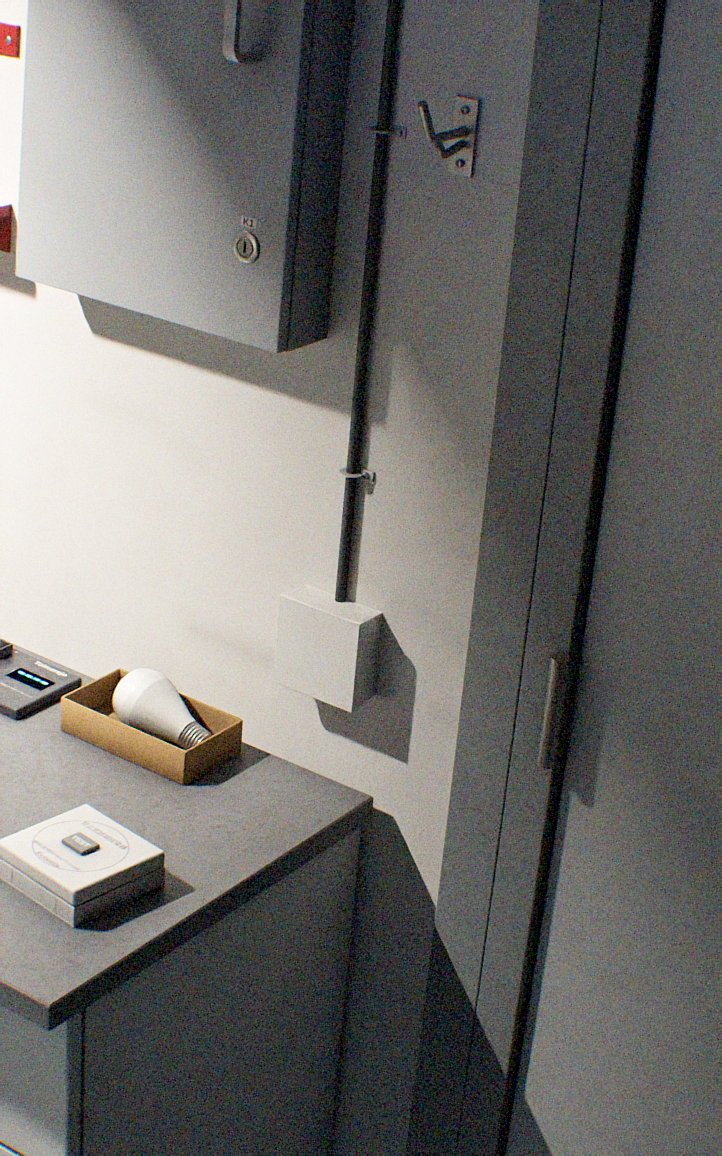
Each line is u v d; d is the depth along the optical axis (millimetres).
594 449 1706
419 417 1808
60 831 1775
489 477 1771
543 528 1756
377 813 1967
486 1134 1994
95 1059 1704
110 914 1732
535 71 1631
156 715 1966
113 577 2069
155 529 2019
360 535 1882
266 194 1741
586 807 1830
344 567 1891
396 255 1772
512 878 1884
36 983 1634
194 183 1780
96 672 2122
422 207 1743
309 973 1967
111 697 2053
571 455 1720
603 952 1866
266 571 1956
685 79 1574
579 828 1841
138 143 1801
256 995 1895
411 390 1805
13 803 1876
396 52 1711
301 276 1776
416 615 1873
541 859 1863
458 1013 1968
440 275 1753
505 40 1651
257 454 1921
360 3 1716
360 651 1878
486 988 1939
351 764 1967
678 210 1612
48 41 1825
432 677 1883
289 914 1900
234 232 1772
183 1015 1799
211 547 1985
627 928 1843
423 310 1773
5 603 2168
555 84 1625
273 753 2018
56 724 2013
